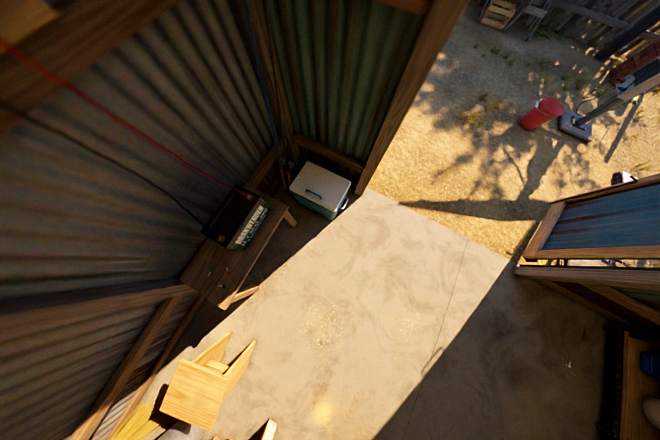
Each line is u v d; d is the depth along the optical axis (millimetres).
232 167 913
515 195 1487
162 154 562
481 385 1075
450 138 1650
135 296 634
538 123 1603
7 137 292
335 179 1133
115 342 716
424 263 1302
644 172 1605
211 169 783
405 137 1638
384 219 1395
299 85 815
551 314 1203
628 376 984
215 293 838
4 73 243
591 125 1712
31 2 229
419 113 1734
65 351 544
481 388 1070
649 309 884
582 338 1157
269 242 1328
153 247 709
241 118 812
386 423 1015
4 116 260
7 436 488
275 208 969
